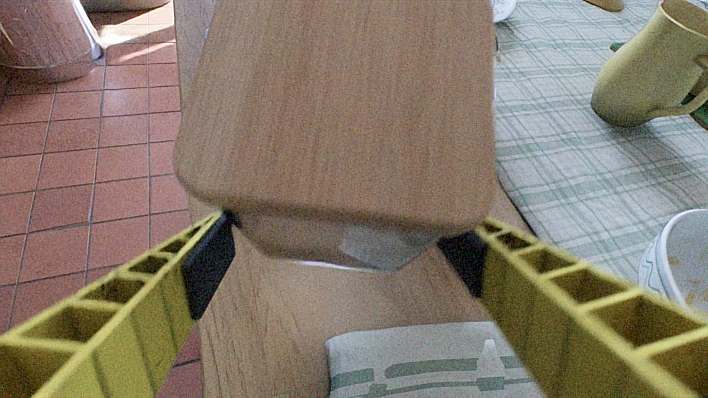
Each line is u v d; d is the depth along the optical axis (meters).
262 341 0.232
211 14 0.439
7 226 1.009
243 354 0.226
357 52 0.075
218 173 0.065
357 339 0.234
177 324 0.069
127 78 1.428
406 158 0.069
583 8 0.636
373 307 0.257
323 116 0.070
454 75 0.075
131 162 1.201
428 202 0.067
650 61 0.371
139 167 1.194
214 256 0.087
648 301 0.053
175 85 1.449
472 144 0.071
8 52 1.223
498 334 0.252
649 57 0.371
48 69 1.302
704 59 0.343
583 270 0.062
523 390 0.233
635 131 0.431
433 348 0.241
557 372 0.053
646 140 0.420
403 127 0.071
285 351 0.231
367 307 0.256
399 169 0.068
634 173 0.384
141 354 0.056
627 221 0.343
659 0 0.724
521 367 0.242
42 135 1.206
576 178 0.363
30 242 0.994
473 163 0.070
